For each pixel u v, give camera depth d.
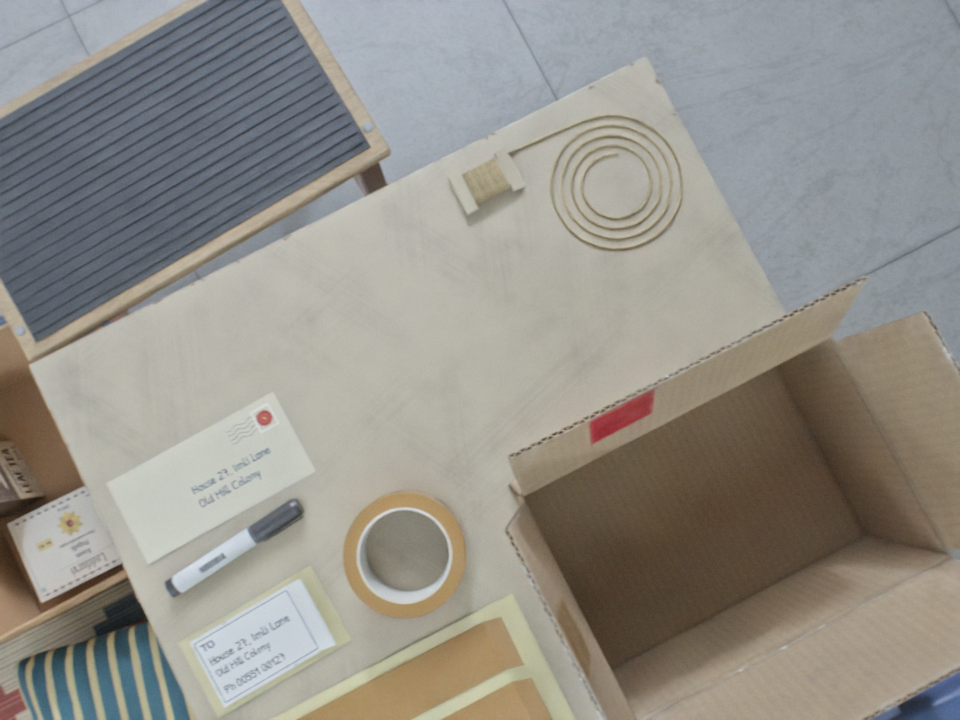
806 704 0.554
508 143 0.784
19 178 0.792
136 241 0.787
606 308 0.772
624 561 0.750
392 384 0.767
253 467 0.761
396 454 0.762
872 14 1.279
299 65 0.799
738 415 0.760
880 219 1.254
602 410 0.541
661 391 0.556
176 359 0.770
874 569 0.667
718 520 0.752
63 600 1.206
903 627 0.576
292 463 0.761
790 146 1.263
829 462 0.753
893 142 1.263
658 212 0.779
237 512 0.758
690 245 0.776
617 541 0.751
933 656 0.541
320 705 0.744
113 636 1.095
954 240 1.252
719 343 0.769
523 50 1.276
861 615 0.606
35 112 0.797
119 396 0.767
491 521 0.758
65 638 1.207
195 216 0.789
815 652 0.593
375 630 0.750
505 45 1.277
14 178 0.792
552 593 0.561
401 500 0.712
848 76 1.272
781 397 0.761
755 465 0.756
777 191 1.258
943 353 0.547
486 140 0.785
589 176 0.782
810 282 1.247
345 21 1.280
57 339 0.782
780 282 1.248
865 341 0.605
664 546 0.751
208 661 0.745
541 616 0.751
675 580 0.748
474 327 0.771
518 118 1.268
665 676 0.669
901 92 1.269
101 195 0.790
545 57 1.275
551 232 0.778
